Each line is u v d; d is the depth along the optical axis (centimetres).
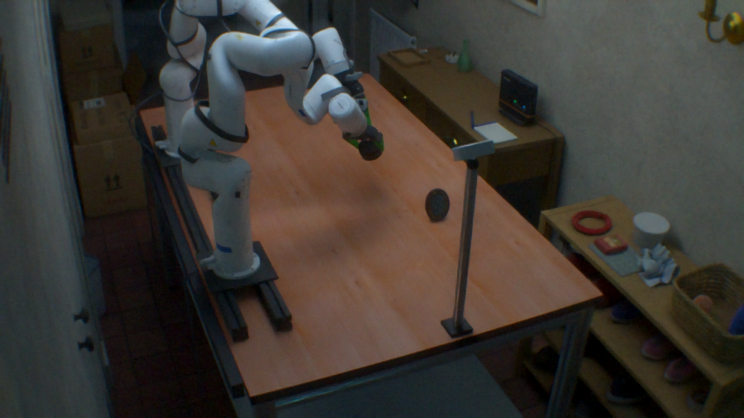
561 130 292.5
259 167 257.2
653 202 249.1
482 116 299.1
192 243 219.4
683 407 208.1
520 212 333.2
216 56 176.9
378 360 180.1
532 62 301.5
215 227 193.7
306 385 174.2
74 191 354.7
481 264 212.7
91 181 373.2
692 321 198.7
